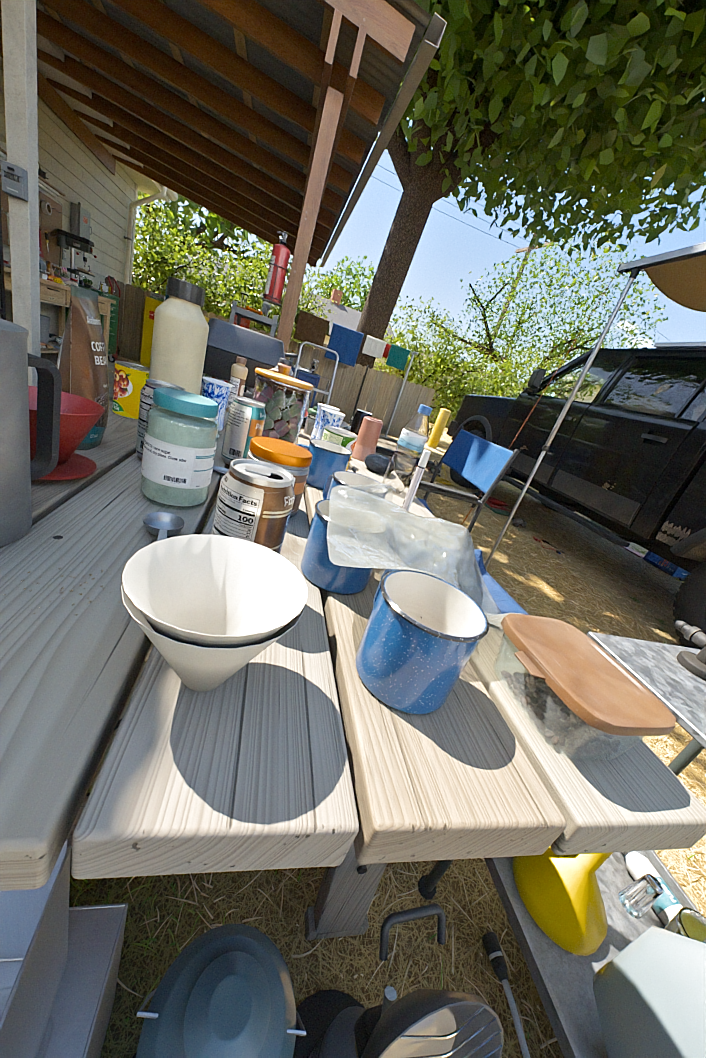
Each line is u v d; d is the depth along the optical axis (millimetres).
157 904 677
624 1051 462
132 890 669
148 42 2833
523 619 367
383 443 6996
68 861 329
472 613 310
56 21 3076
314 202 2153
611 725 261
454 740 277
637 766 309
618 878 727
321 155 2071
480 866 897
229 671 226
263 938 426
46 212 4250
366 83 2302
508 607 483
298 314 6746
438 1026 417
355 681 300
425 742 267
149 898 677
